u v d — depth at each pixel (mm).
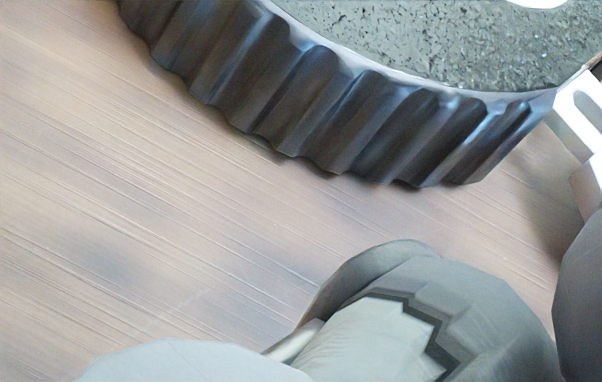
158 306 146
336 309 82
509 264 169
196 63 159
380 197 166
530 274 169
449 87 153
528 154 180
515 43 161
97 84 158
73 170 150
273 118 159
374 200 165
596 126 175
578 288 71
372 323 77
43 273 142
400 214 166
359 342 75
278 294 153
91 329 141
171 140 158
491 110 155
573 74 162
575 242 73
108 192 151
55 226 146
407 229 165
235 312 149
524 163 179
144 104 159
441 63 154
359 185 166
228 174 159
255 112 157
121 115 157
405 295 79
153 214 151
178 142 158
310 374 73
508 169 177
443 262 83
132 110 158
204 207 155
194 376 63
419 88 151
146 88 160
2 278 140
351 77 149
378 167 162
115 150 154
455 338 76
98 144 153
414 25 156
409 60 152
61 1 162
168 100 161
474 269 82
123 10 161
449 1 160
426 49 154
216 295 149
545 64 161
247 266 153
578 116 171
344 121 157
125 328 143
